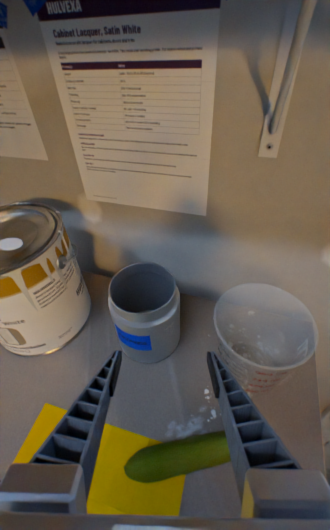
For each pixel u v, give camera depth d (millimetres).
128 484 316
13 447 350
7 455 344
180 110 338
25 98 396
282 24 257
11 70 374
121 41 309
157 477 298
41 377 416
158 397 386
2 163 501
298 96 291
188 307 497
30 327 391
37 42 339
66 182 481
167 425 359
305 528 74
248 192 383
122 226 509
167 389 393
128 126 374
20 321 378
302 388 383
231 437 118
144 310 492
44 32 328
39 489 87
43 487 88
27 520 76
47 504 85
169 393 389
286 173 348
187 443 315
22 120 423
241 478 102
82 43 323
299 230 396
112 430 358
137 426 360
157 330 363
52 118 405
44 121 413
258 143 335
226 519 77
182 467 302
